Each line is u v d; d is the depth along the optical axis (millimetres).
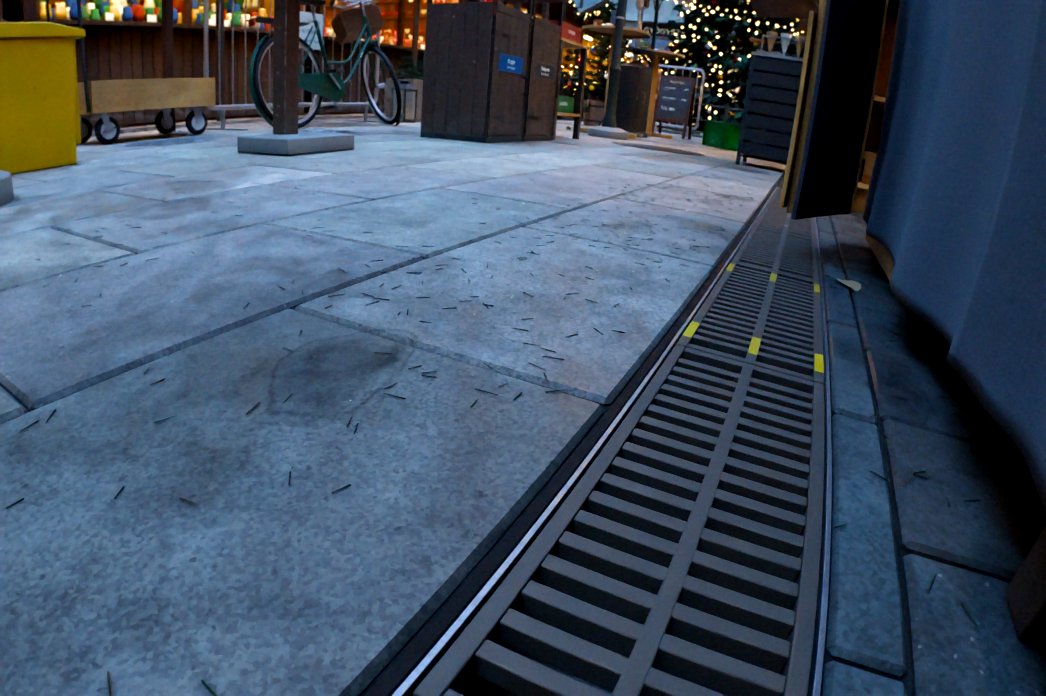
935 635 264
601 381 541
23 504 315
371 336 601
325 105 4712
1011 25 415
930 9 797
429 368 542
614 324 681
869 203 1283
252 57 3422
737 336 685
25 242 902
